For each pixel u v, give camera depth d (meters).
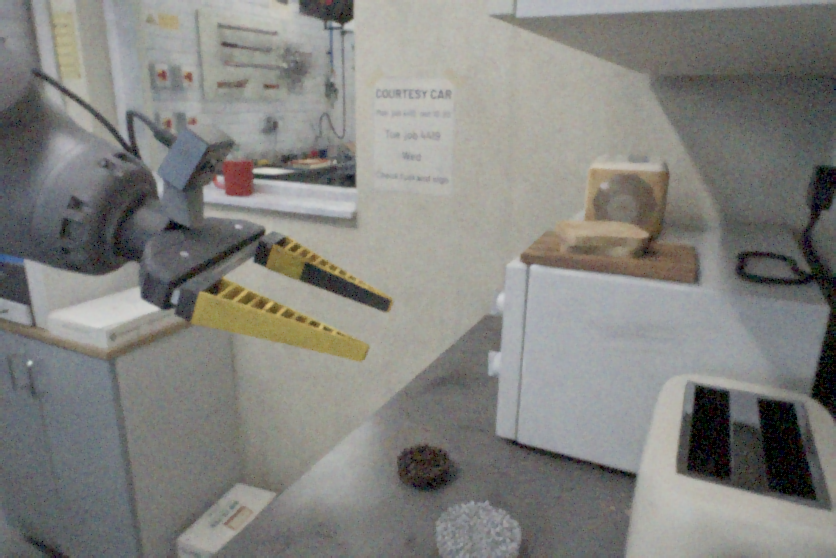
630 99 1.120
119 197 0.421
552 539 0.663
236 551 0.638
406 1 1.267
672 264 0.724
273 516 0.692
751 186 1.068
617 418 0.751
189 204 0.427
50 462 1.646
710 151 1.083
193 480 1.715
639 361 0.720
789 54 0.598
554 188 1.227
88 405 1.489
